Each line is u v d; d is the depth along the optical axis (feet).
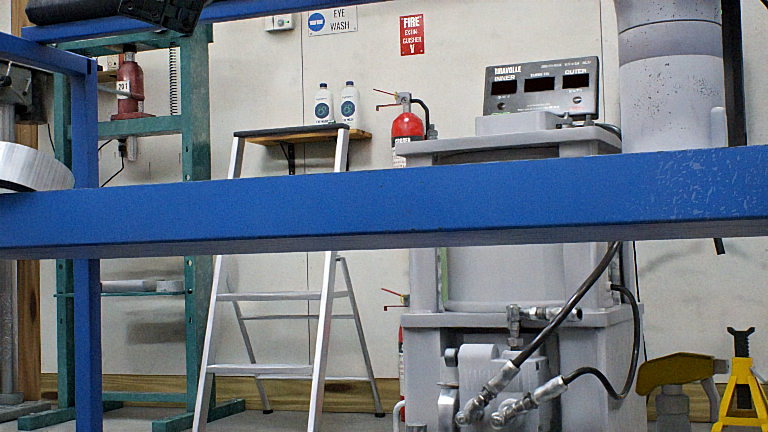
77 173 4.801
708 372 3.437
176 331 13.929
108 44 12.907
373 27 13.032
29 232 2.387
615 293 7.076
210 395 12.628
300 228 2.135
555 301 6.472
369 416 12.646
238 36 13.736
